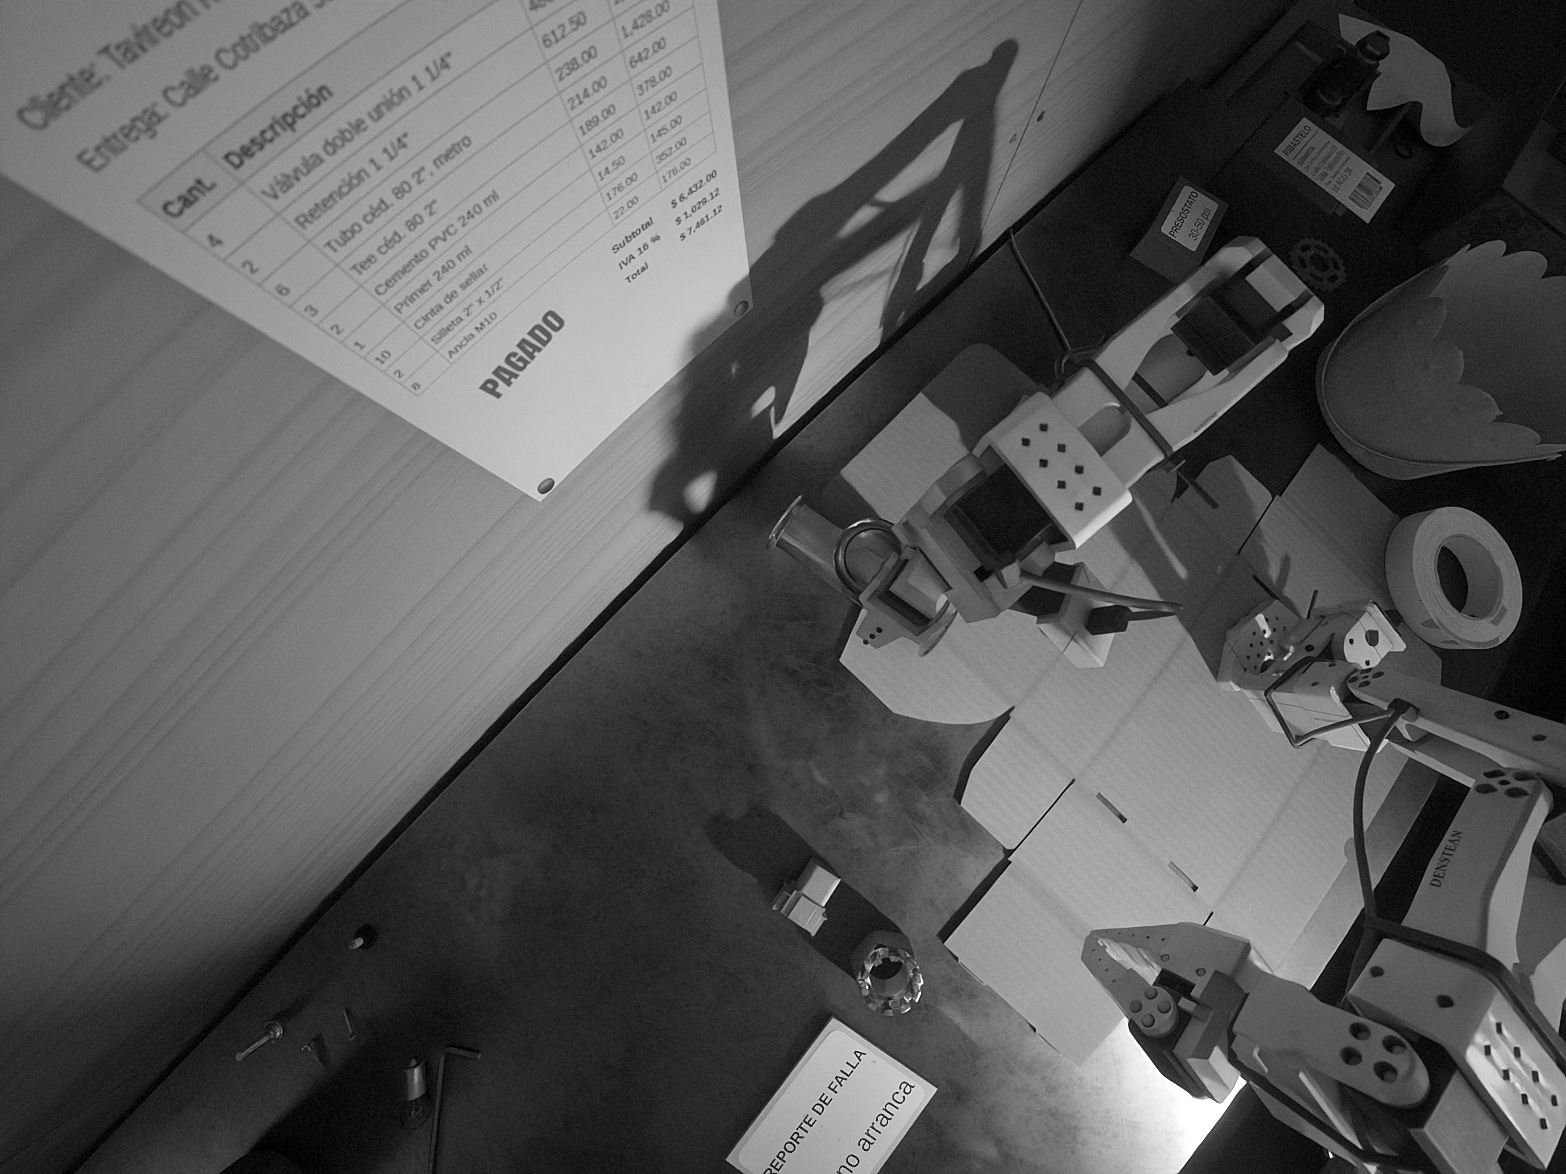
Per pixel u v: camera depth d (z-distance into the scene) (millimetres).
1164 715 396
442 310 129
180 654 133
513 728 398
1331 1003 1058
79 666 111
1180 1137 332
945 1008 356
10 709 103
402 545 183
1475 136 626
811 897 354
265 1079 338
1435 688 237
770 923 370
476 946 363
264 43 68
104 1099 295
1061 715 397
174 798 168
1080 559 422
